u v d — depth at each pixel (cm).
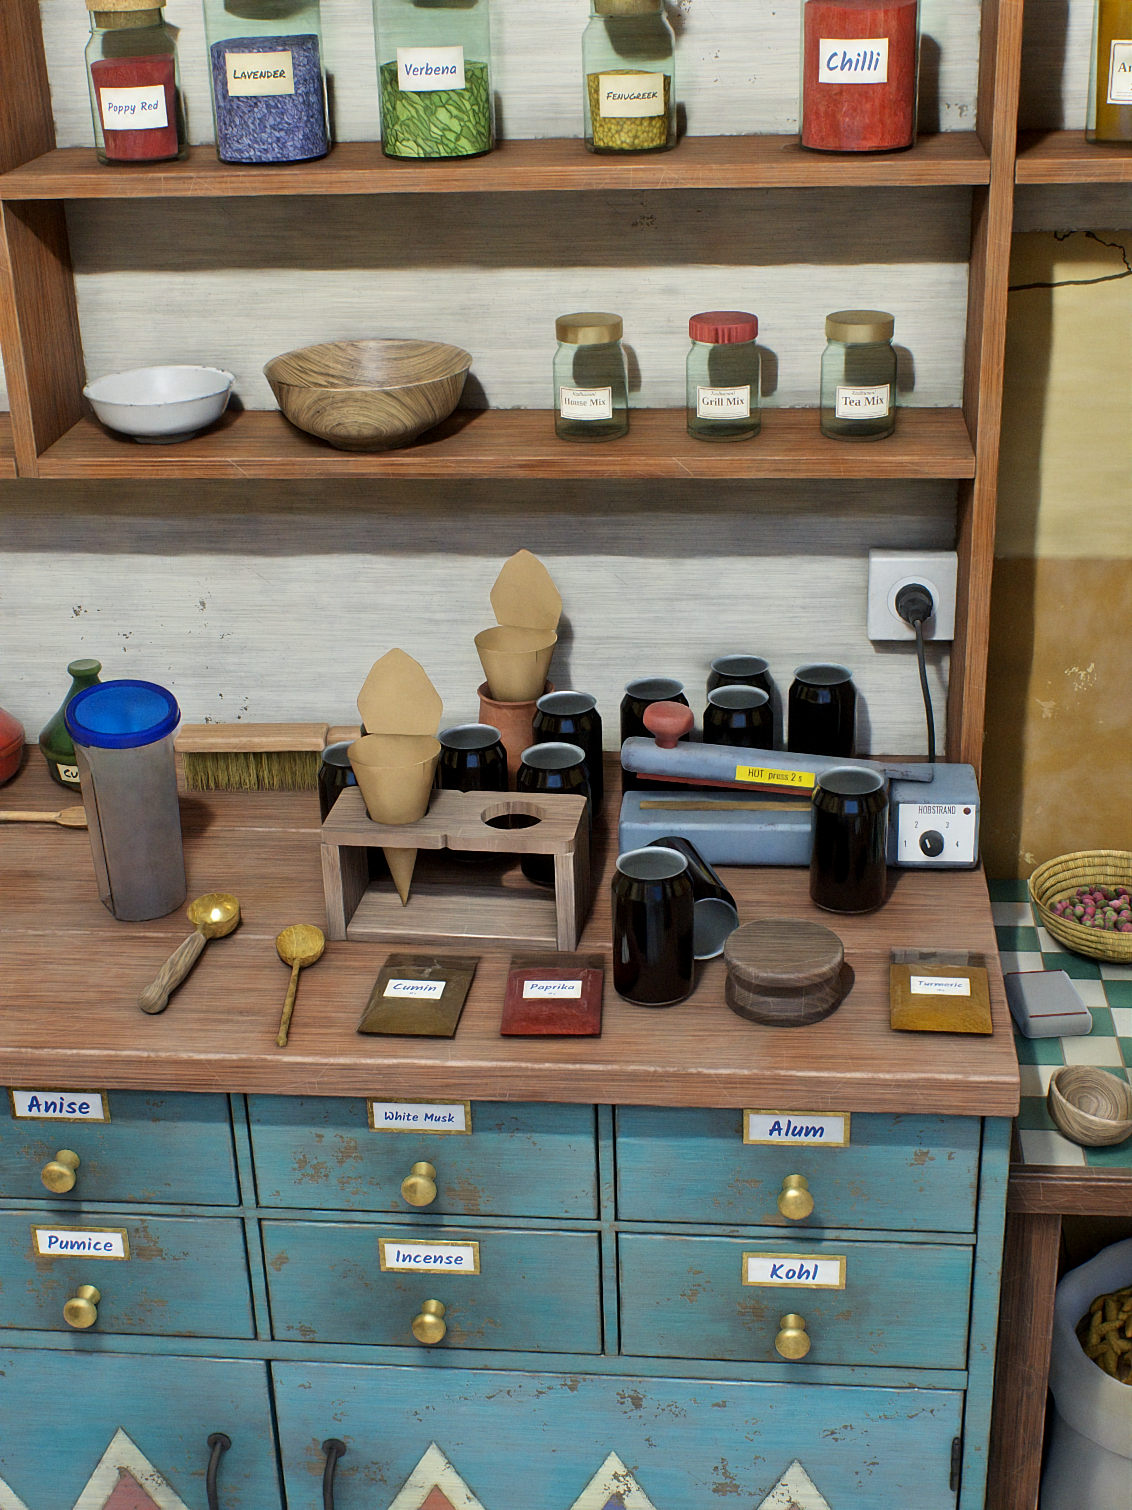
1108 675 206.7
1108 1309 209.6
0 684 218.4
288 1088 165.1
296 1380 182.1
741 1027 165.8
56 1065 166.4
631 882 164.8
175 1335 181.6
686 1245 171.6
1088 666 206.5
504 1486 184.8
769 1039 164.1
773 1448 179.9
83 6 188.9
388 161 180.0
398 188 176.5
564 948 177.4
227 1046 165.7
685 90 186.7
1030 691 208.2
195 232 196.4
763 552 204.0
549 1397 180.0
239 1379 182.7
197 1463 187.3
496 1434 182.4
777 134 187.2
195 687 216.2
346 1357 180.5
